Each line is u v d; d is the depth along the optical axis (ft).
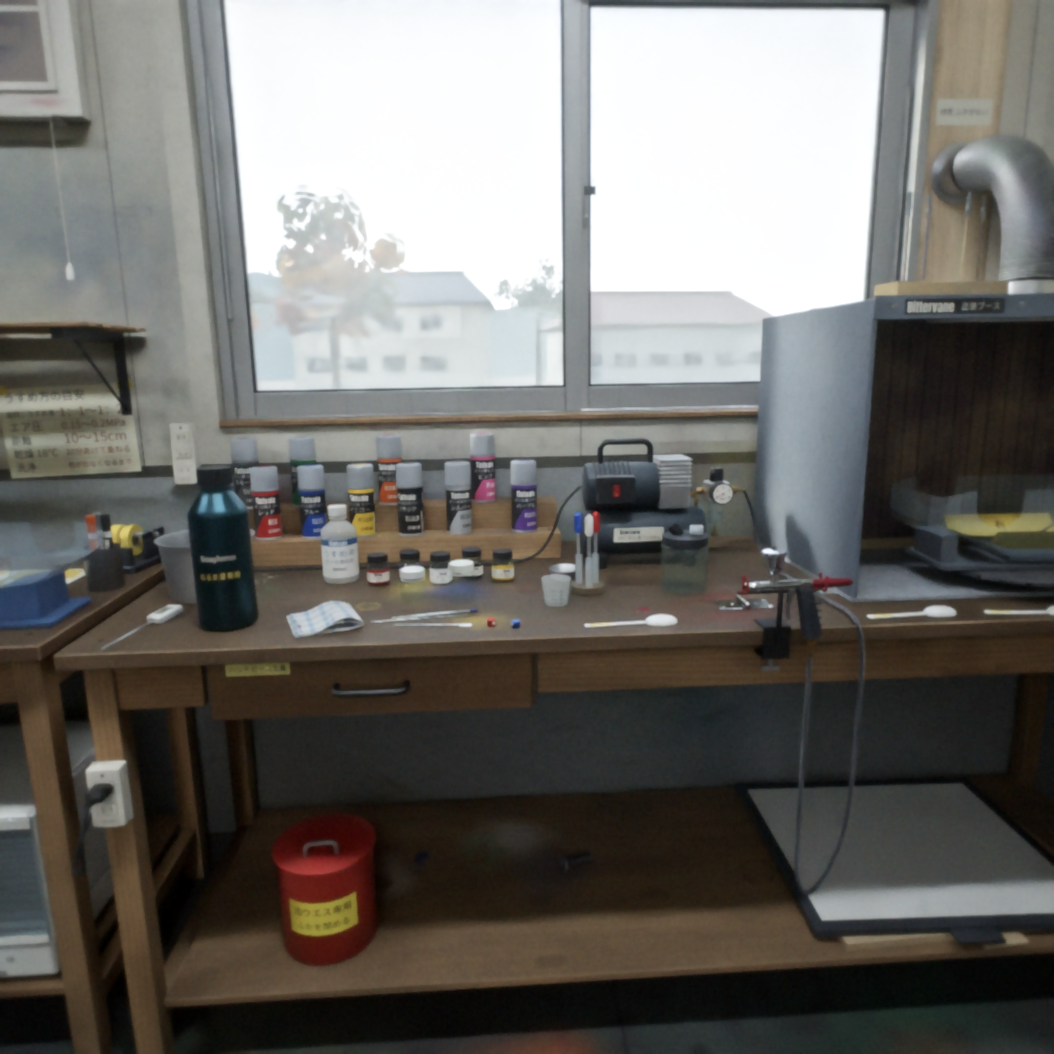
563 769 5.773
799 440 4.462
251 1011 4.395
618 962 4.116
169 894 5.395
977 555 4.155
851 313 3.800
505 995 4.477
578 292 5.222
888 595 3.914
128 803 3.587
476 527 5.074
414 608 3.922
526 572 4.577
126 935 3.757
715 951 4.182
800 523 4.481
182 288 4.925
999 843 4.939
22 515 5.152
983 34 5.098
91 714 3.519
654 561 4.784
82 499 5.155
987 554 4.173
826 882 4.596
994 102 5.189
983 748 5.954
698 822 5.365
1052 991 4.439
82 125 4.701
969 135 5.222
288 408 5.264
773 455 4.864
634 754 5.784
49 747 3.676
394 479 5.032
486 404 5.340
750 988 4.497
